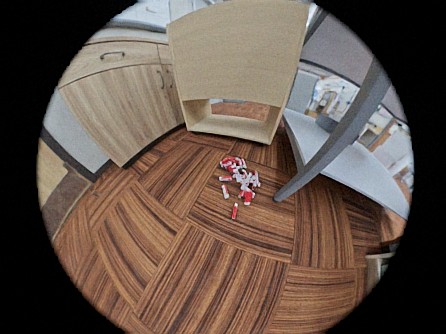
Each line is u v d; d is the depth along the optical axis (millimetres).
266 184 403
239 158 522
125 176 422
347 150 279
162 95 486
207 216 310
